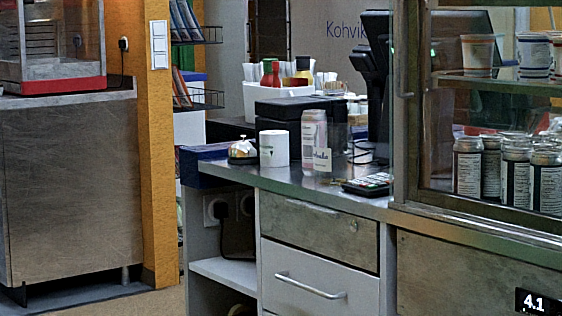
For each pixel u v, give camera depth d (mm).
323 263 2009
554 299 1514
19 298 4102
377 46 2354
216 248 2545
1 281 4081
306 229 2041
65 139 4095
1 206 3973
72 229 4162
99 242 4244
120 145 4249
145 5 4123
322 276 2017
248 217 2581
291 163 2318
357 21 5896
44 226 4085
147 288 4328
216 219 2517
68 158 4113
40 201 4062
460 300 1695
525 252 1547
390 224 1838
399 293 1829
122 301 4149
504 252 1584
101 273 4575
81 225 4185
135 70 4256
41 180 4053
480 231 1632
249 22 8232
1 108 3911
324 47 6193
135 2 4188
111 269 4639
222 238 2552
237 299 2604
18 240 4025
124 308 4055
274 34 7935
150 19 4145
